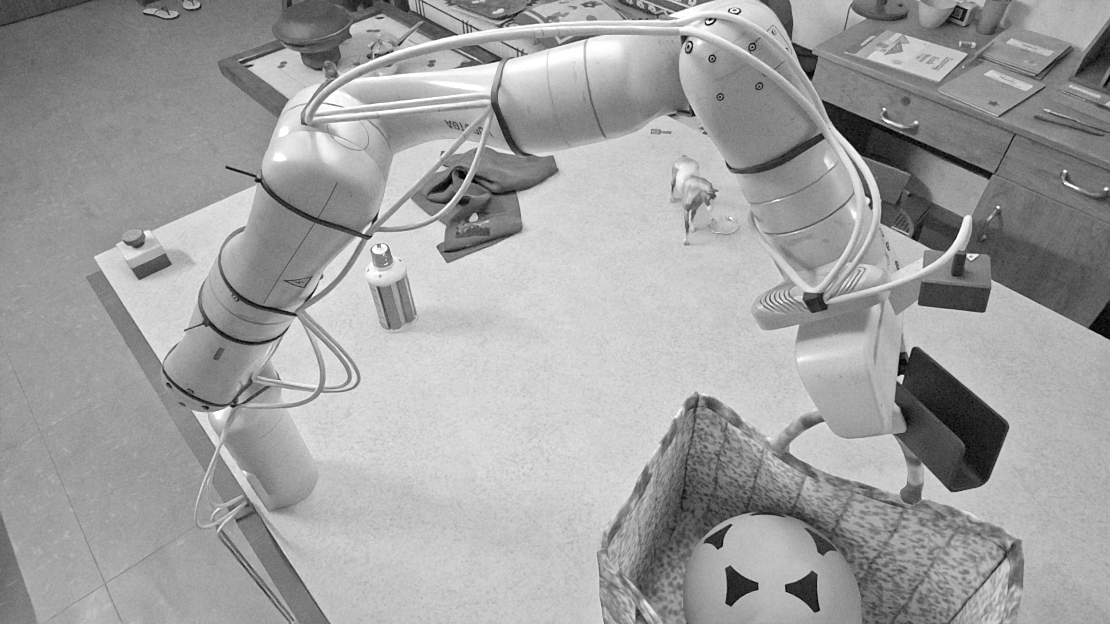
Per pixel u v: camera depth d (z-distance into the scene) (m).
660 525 0.909
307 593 0.938
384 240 1.444
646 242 1.420
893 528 0.752
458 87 0.497
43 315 2.375
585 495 1.027
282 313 0.647
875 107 1.958
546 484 1.041
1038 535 0.966
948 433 0.489
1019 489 1.016
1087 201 1.663
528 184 1.542
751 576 0.743
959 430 0.523
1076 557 0.942
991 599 0.684
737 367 1.188
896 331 0.535
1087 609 0.894
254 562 1.746
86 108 3.358
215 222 1.500
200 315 0.696
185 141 3.125
